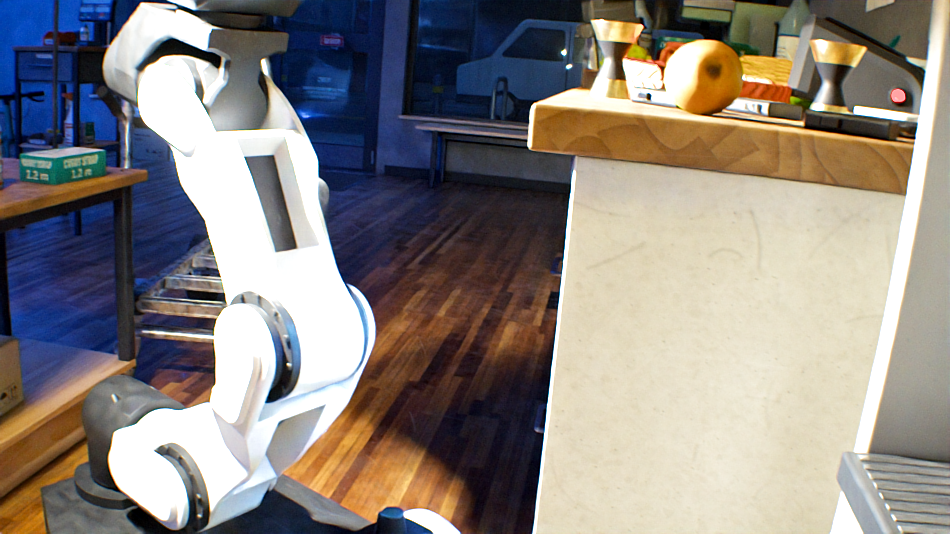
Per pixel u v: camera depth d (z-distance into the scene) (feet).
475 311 10.406
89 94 21.985
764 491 2.122
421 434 6.897
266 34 3.436
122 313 6.510
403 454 6.518
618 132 1.941
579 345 2.106
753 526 2.150
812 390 2.038
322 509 4.576
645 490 2.172
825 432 2.058
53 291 9.681
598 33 2.856
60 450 5.865
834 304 1.979
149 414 4.267
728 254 1.993
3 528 4.849
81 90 21.996
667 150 1.933
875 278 1.948
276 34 3.477
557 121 1.957
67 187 5.442
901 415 1.557
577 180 2.009
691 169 1.960
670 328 2.059
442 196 18.684
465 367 8.495
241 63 3.398
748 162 1.909
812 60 3.040
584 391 2.133
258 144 3.458
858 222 1.924
